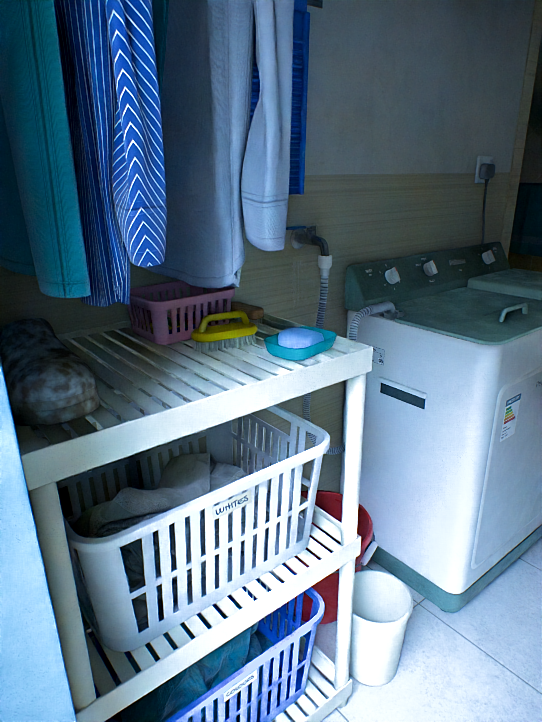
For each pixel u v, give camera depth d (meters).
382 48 1.291
